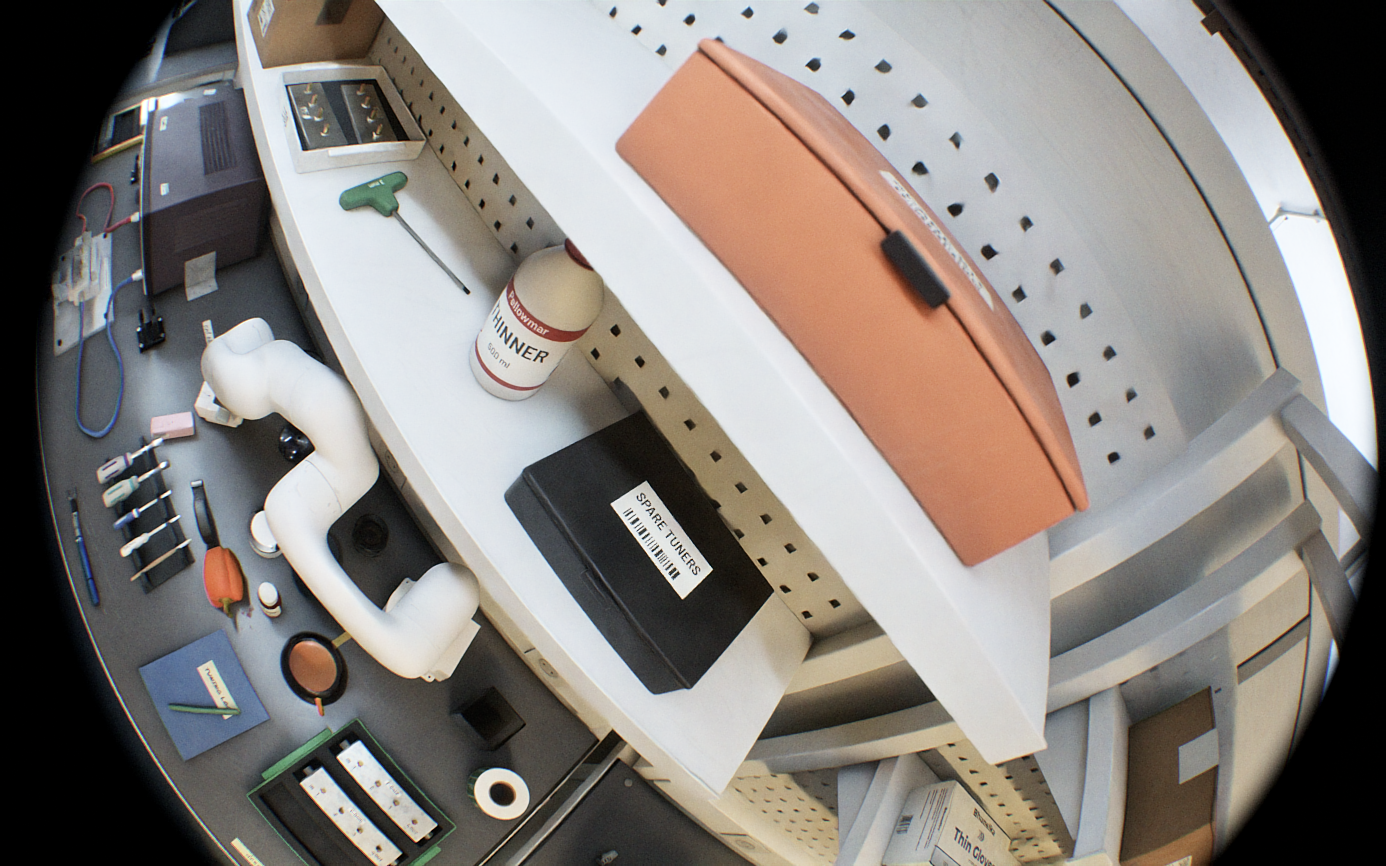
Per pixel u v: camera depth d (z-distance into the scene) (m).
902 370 0.208
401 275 0.436
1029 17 0.266
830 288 0.207
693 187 0.214
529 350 0.403
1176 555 0.355
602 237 0.217
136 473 0.457
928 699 0.561
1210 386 0.298
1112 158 0.286
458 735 0.678
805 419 0.205
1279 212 0.952
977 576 0.238
